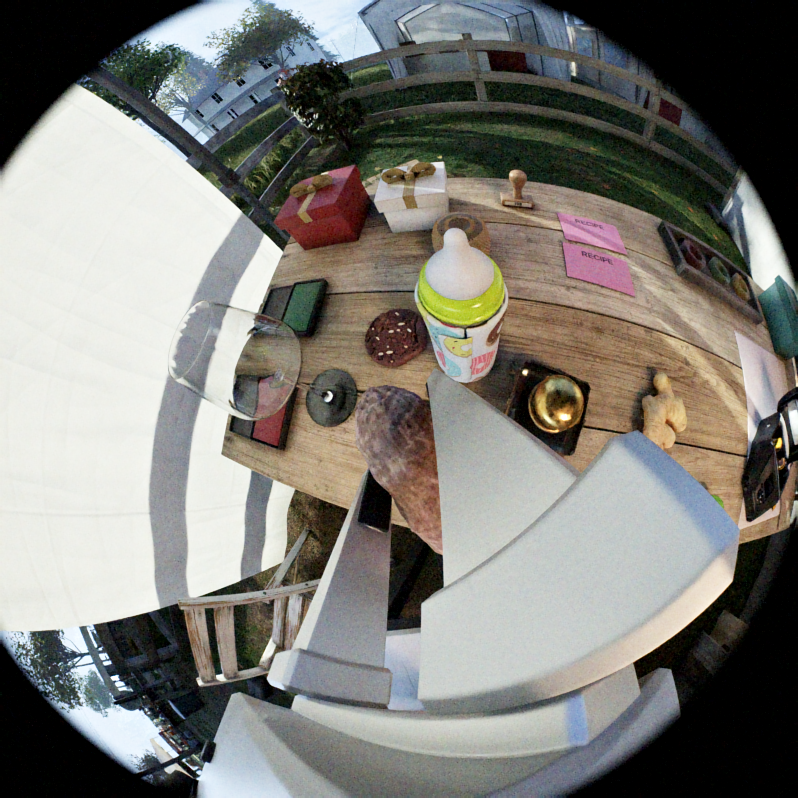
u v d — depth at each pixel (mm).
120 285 368
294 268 458
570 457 236
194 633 371
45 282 165
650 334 203
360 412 82
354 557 67
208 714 1225
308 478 356
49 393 235
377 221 406
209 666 368
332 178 322
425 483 73
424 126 1529
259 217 1821
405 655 229
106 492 392
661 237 182
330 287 409
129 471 467
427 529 75
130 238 342
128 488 461
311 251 452
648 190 610
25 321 140
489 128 1247
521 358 280
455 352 205
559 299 268
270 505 1055
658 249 189
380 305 366
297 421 380
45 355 213
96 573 295
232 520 838
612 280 233
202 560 685
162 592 502
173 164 328
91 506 339
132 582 405
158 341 516
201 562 681
